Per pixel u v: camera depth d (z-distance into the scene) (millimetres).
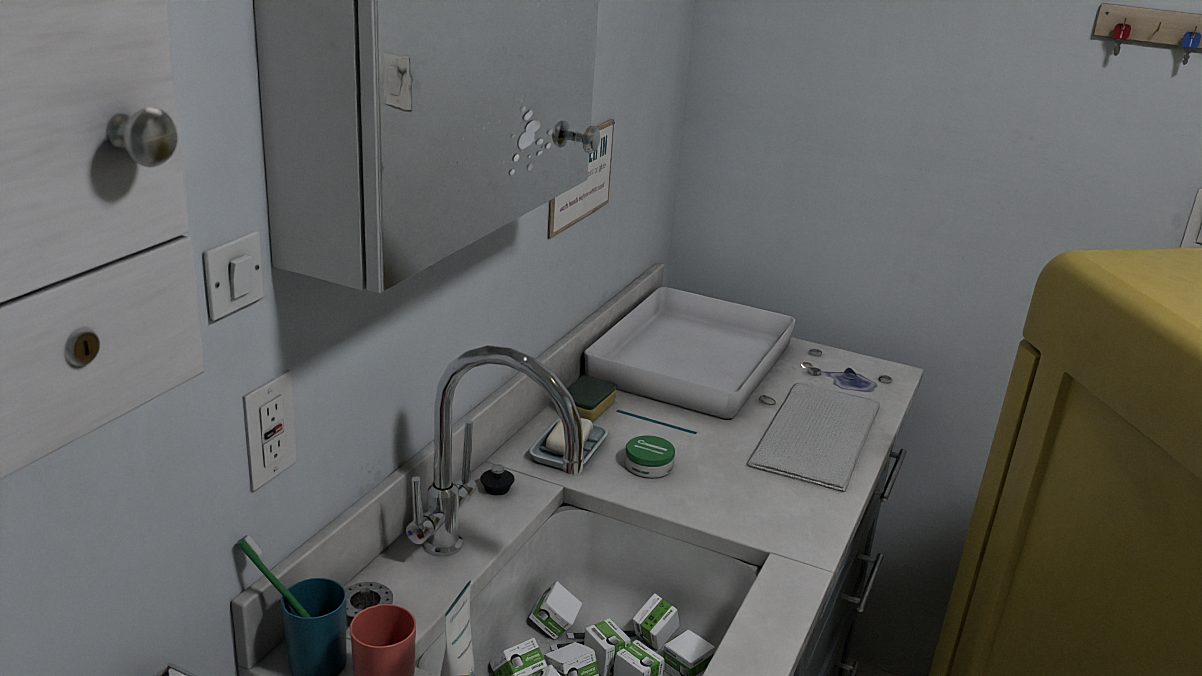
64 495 900
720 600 1492
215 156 966
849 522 1506
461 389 1507
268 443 1126
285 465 1165
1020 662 1394
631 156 1884
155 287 672
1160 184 1769
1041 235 1879
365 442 1310
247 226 1027
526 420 1691
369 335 1263
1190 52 1657
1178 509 1114
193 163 944
